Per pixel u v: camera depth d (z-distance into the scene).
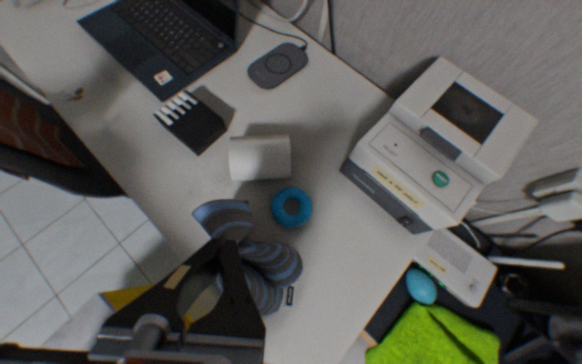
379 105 0.543
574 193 0.404
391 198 0.402
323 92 0.547
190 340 0.122
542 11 0.324
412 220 0.402
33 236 1.092
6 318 0.976
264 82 0.534
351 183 0.470
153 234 1.126
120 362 0.104
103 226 1.126
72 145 0.712
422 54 0.473
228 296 0.147
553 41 0.335
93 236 1.107
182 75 0.520
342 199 0.458
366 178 0.416
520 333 0.573
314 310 0.387
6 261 1.050
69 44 0.553
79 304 1.008
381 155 0.358
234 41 0.549
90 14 0.568
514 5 0.339
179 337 0.125
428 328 0.524
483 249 0.640
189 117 0.452
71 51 0.547
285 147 0.399
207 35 0.569
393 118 0.384
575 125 0.380
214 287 0.391
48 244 1.084
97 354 0.114
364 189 0.448
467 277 0.579
